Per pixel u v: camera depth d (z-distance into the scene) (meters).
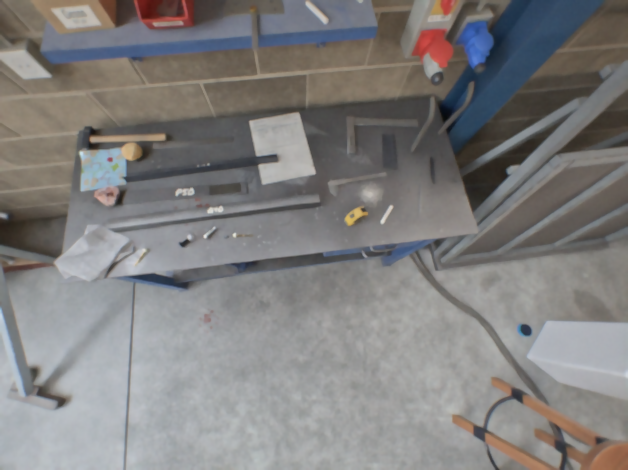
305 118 1.111
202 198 1.001
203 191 1.000
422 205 1.008
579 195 1.224
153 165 1.036
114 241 0.944
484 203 1.277
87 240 0.920
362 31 0.660
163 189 1.000
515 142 1.076
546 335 1.637
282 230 0.970
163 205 0.990
